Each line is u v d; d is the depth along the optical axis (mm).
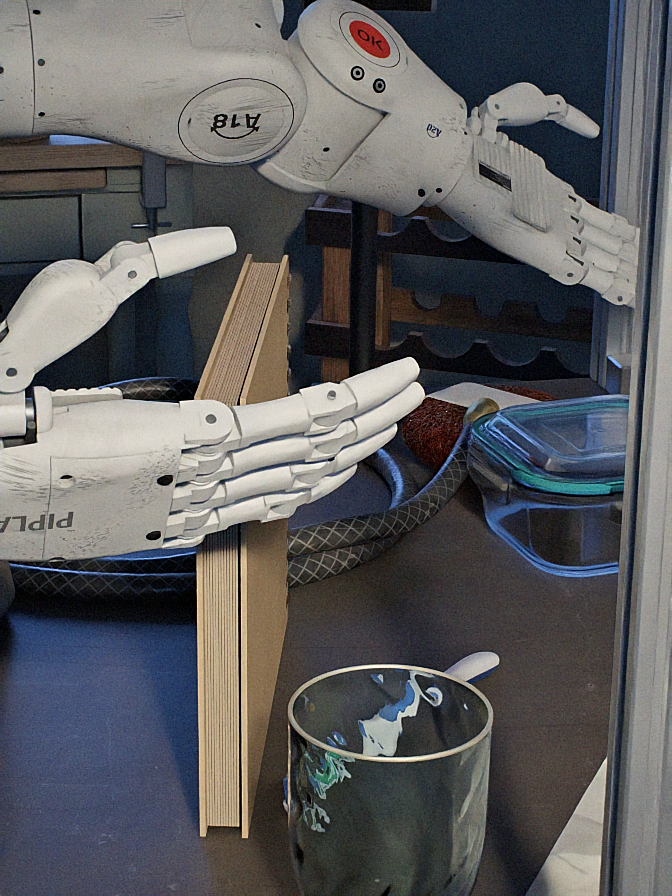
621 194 1463
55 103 1129
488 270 3426
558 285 3463
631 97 1441
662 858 696
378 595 1163
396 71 1186
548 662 1085
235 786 911
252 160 1180
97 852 903
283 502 781
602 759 987
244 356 911
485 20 3284
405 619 1133
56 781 961
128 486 722
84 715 1023
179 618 1131
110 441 708
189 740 1000
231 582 878
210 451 725
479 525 1263
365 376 743
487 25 3288
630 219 1478
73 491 715
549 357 2812
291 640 1107
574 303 3480
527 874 890
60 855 900
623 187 1462
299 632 1116
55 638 1106
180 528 762
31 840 912
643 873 701
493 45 3301
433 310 3075
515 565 1205
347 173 1217
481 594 1166
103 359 3333
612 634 1118
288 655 1089
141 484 723
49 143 2527
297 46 1182
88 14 1132
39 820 928
